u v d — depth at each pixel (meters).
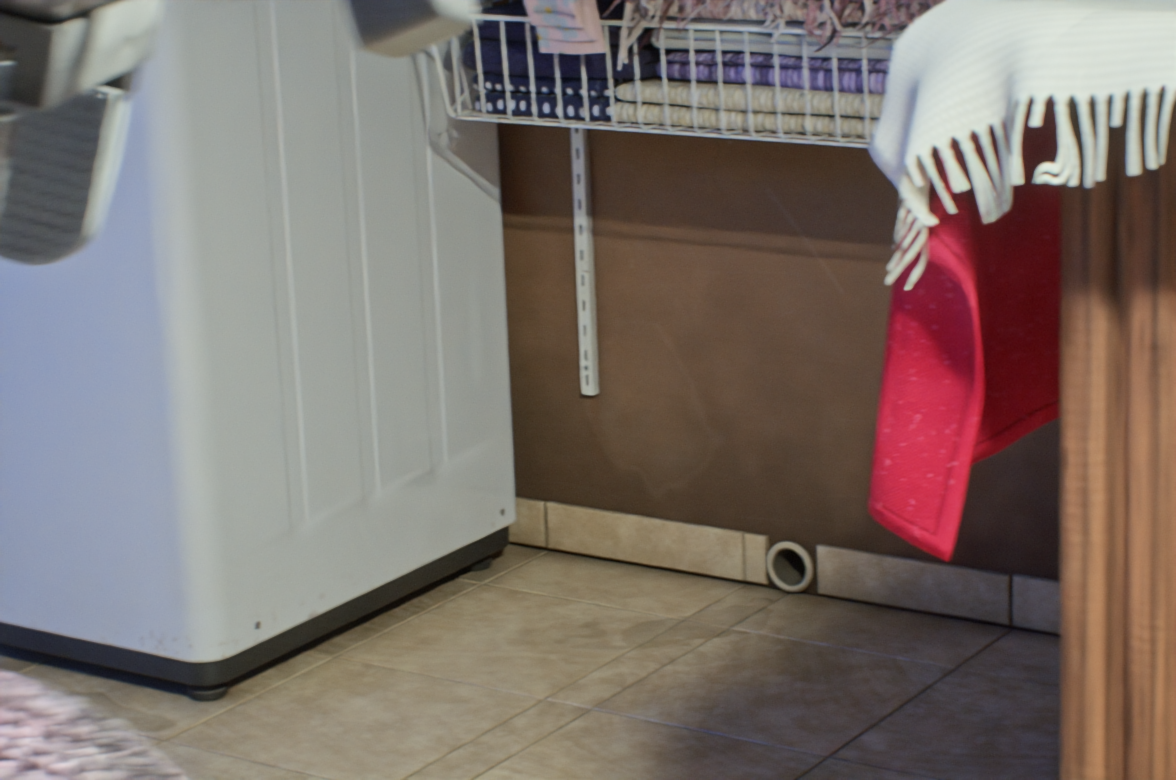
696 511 3.548
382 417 3.367
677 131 3.093
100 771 0.565
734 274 3.434
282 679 3.264
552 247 3.576
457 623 3.429
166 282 3.058
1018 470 3.281
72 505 3.214
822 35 2.917
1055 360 2.123
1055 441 3.245
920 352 1.940
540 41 3.102
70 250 0.757
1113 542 1.910
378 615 3.468
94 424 3.164
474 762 2.997
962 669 3.211
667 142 3.444
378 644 3.368
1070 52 1.717
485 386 3.538
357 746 3.054
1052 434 3.245
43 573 3.267
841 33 2.928
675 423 3.534
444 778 2.958
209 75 3.045
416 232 3.384
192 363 3.083
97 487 3.184
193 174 3.041
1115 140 1.841
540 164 3.556
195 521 3.126
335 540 3.317
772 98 3.019
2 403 3.238
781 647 3.301
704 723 3.079
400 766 2.994
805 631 3.350
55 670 3.324
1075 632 1.930
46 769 0.550
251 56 3.099
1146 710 1.914
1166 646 1.899
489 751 3.026
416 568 3.460
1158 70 1.683
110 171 0.757
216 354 3.104
